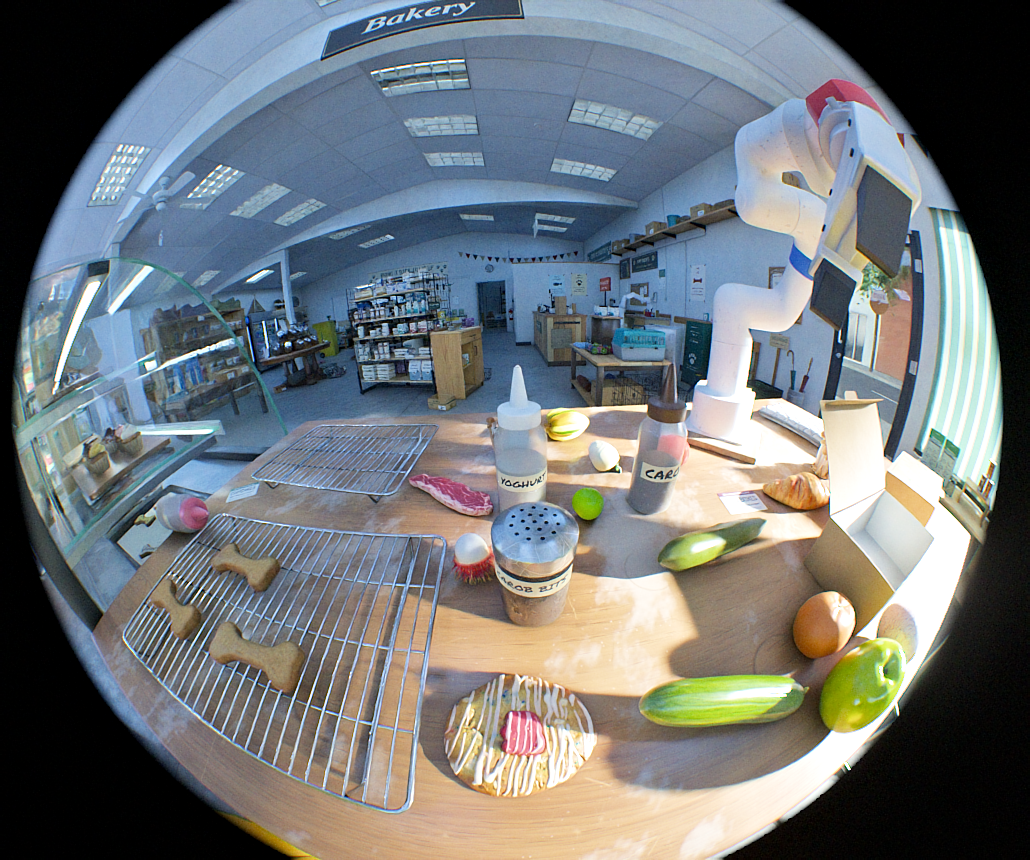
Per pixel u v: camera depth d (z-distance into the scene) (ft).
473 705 0.424
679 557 0.695
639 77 4.679
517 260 32.968
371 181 13.607
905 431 2.473
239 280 17.987
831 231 0.255
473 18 1.410
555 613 0.647
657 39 2.270
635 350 8.148
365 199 15.858
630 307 21.341
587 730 0.351
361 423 2.101
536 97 7.034
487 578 0.820
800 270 0.892
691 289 12.826
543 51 4.312
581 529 1.006
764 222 0.791
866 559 0.322
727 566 0.717
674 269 14.091
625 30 2.267
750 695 0.245
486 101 7.473
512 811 0.186
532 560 0.532
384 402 12.085
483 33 2.842
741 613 0.543
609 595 0.724
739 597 0.595
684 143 7.848
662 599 0.673
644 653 0.528
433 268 33.204
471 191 16.424
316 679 0.388
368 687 0.458
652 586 0.725
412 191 16.264
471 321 12.304
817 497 0.768
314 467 1.329
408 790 0.191
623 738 0.328
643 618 0.629
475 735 0.350
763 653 0.397
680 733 0.296
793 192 0.618
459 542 0.823
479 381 12.914
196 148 2.807
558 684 0.480
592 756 0.301
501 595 0.687
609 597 0.718
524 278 22.884
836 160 0.183
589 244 29.726
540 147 11.290
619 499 1.145
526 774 0.261
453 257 32.770
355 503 1.186
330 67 2.827
